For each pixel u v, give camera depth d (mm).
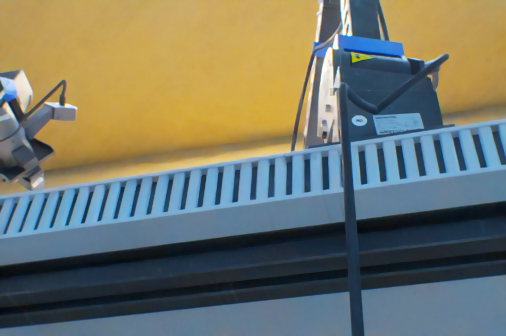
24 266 527
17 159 1089
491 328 592
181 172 490
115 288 494
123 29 2621
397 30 2570
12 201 516
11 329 629
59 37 2661
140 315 602
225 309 589
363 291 561
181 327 613
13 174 1087
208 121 2941
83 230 478
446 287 552
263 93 2817
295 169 463
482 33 2563
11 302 514
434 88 660
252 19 2564
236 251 479
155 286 490
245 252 477
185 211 461
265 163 475
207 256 483
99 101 2887
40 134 3041
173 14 2563
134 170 3059
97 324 616
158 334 624
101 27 2619
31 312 525
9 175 1089
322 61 1002
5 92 1075
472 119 2791
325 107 627
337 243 462
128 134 3017
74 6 2557
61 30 2637
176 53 2691
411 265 468
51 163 3171
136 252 508
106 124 2980
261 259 469
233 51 2672
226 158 2973
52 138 3055
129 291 496
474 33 2565
